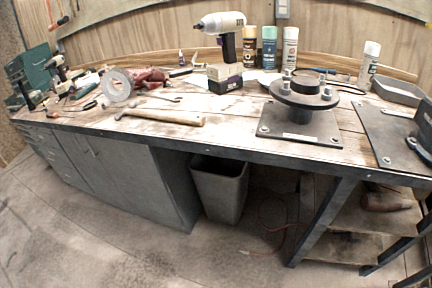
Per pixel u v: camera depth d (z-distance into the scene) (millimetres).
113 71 648
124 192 1069
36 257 1034
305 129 467
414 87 635
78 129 642
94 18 984
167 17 914
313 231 664
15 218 1304
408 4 450
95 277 984
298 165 426
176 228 1162
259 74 812
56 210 1409
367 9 577
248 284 951
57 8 961
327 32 730
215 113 582
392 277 783
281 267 1002
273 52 792
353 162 380
